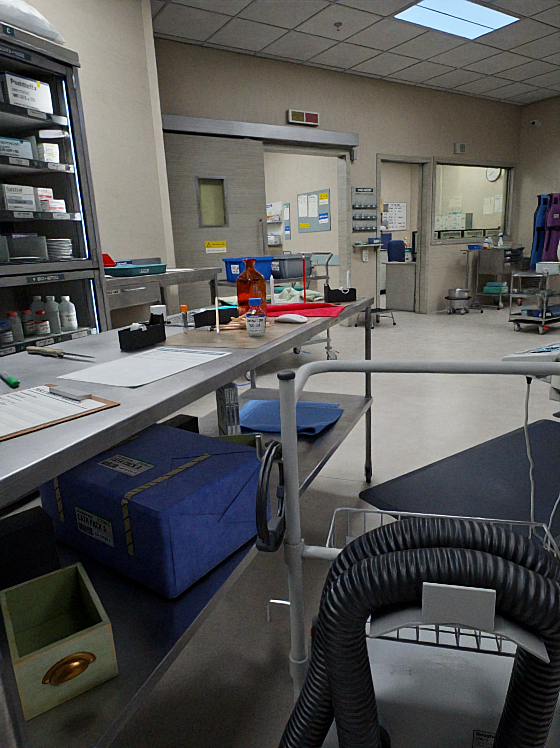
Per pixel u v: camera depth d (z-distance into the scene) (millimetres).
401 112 6402
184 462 1138
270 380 4152
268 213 8092
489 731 730
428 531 589
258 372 4432
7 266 2078
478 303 7672
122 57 3517
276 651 1385
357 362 857
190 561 1001
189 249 5073
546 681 590
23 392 859
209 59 4916
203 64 4893
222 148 5070
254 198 5373
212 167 5048
